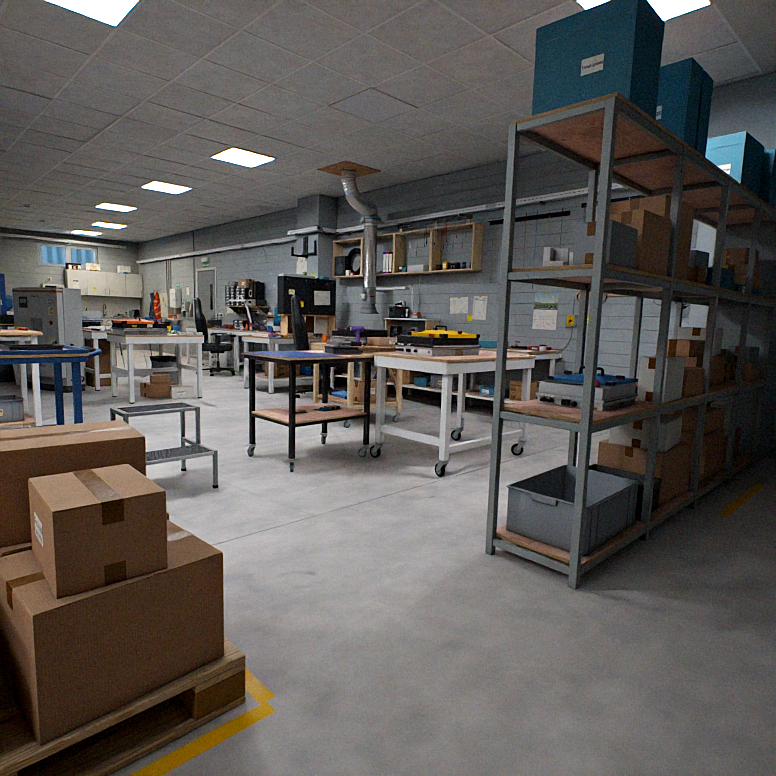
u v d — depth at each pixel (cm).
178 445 435.1
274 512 293.5
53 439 152.6
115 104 503.5
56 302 669.0
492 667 167.4
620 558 248.7
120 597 123.5
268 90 461.5
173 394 666.4
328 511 297.5
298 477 358.6
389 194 782.6
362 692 154.5
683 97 246.7
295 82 443.8
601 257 200.6
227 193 859.9
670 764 132.3
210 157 661.5
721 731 143.7
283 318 775.7
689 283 269.9
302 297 784.6
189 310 1286.7
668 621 196.7
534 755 133.8
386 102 477.4
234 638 178.3
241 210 997.0
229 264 1141.4
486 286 671.0
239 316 1125.8
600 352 571.4
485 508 309.9
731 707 152.9
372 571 228.5
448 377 354.9
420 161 655.0
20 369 428.5
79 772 122.4
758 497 345.7
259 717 143.6
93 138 603.8
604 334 567.0
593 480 278.9
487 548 248.4
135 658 127.8
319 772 126.9
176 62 415.2
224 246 1151.9
